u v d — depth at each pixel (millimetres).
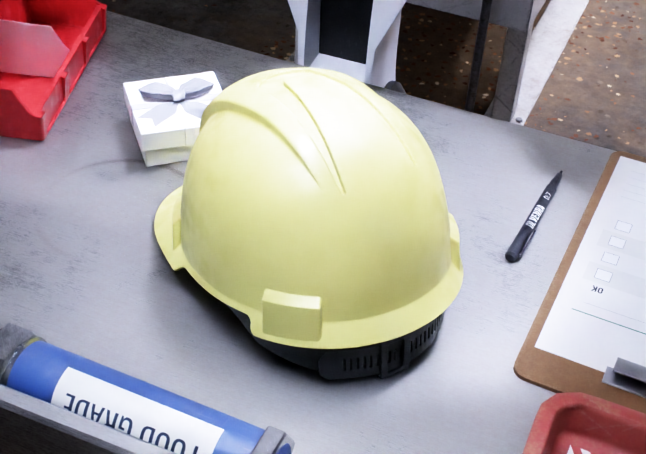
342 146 731
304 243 724
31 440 645
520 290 866
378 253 731
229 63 1116
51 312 820
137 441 618
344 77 794
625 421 729
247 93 779
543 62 2812
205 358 791
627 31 2978
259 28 2893
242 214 738
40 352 721
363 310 745
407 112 1061
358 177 725
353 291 736
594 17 3033
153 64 1106
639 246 911
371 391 774
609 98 2705
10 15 1100
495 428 754
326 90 767
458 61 2812
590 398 741
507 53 2468
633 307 852
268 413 753
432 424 753
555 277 876
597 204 955
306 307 735
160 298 838
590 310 846
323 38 1374
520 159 1009
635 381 788
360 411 759
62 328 808
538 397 778
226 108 792
